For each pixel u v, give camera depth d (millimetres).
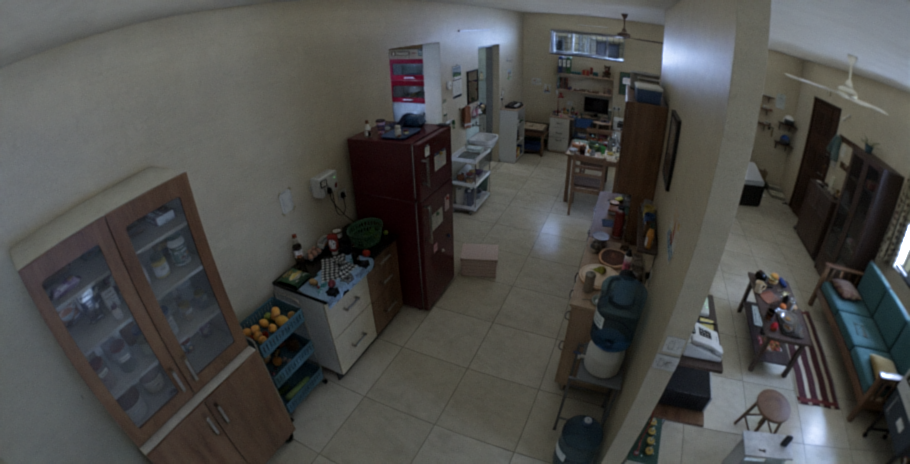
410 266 3521
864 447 1653
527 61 7469
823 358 2589
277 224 2727
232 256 2399
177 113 1801
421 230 3264
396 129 3010
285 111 2544
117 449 1657
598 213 3488
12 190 1036
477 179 5390
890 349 1953
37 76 1015
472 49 5151
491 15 5531
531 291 3947
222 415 1847
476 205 5459
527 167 6925
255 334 2419
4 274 1041
